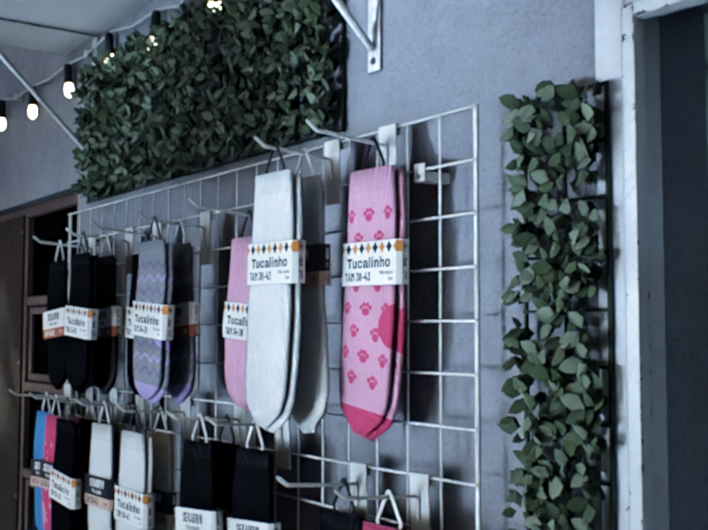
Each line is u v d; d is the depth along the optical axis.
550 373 0.865
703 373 0.926
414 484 0.984
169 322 1.271
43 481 1.645
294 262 1.029
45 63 2.025
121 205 1.684
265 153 1.305
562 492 0.830
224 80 1.341
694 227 0.930
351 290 1.040
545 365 0.859
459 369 0.992
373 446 1.098
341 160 1.171
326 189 1.133
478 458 0.923
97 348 1.539
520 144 0.893
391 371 0.995
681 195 0.922
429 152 1.043
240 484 1.171
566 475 0.839
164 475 1.334
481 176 0.978
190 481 1.232
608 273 0.830
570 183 0.857
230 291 1.249
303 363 1.076
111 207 1.718
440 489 0.962
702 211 0.939
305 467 1.204
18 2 1.621
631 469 0.807
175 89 1.478
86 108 1.765
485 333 0.964
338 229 1.170
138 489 1.311
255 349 1.084
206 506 1.195
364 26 1.146
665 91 0.917
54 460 1.563
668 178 0.912
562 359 0.835
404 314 0.983
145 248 1.325
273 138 1.267
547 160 0.909
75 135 1.770
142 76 1.558
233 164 1.379
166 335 1.269
